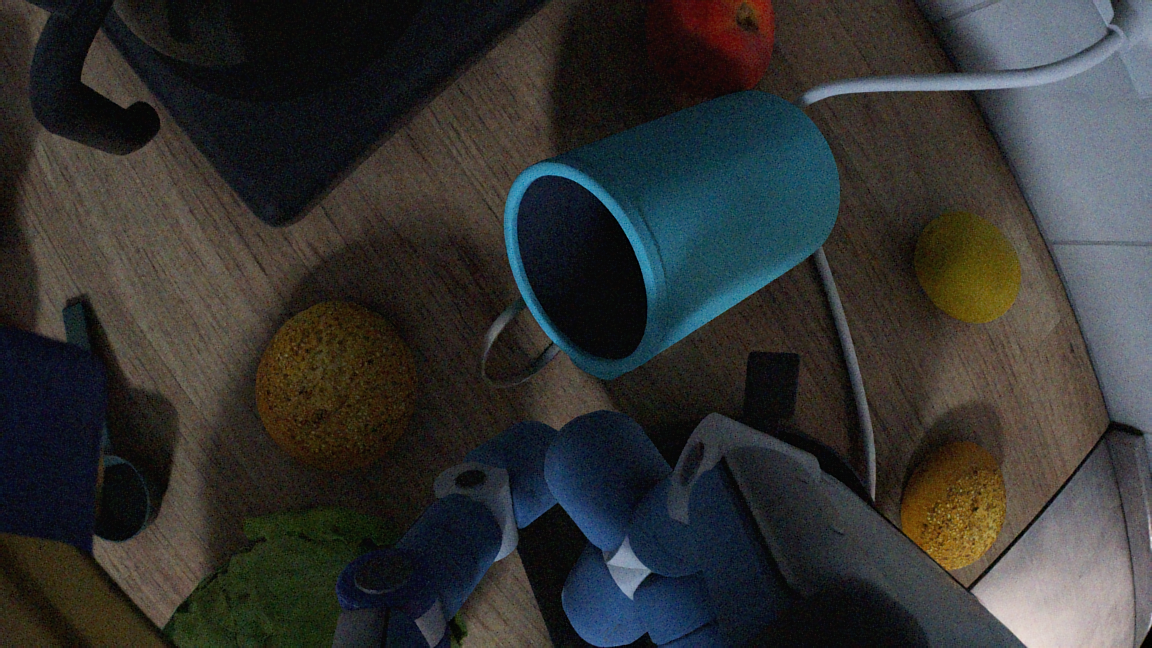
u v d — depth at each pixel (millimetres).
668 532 121
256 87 292
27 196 323
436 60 305
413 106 313
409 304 354
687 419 377
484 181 355
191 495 346
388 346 329
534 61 354
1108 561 437
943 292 353
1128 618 453
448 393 360
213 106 293
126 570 343
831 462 369
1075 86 307
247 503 350
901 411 395
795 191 284
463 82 350
